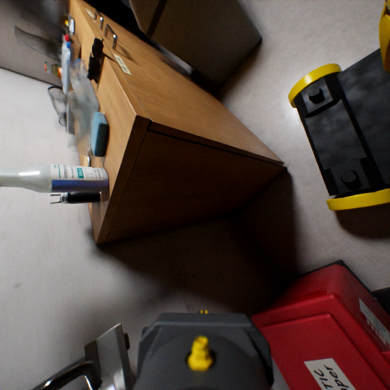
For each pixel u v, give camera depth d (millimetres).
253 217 1052
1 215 477
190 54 930
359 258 695
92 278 492
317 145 641
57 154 719
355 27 682
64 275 462
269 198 972
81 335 404
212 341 89
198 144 393
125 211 470
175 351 84
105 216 442
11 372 323
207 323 145
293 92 710
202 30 835
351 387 390
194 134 363
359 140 554
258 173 751
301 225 852
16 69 925
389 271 634
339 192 582
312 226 816
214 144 424
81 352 387
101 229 484
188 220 800
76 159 756
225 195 772
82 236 554
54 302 417
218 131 504
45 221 526
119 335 249
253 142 720
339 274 611
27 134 706
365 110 556
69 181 339
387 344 441
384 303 557
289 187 889
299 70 837
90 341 406
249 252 971
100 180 380
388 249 634
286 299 613
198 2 729
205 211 816
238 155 529
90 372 253
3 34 817
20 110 773
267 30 949
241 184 758
